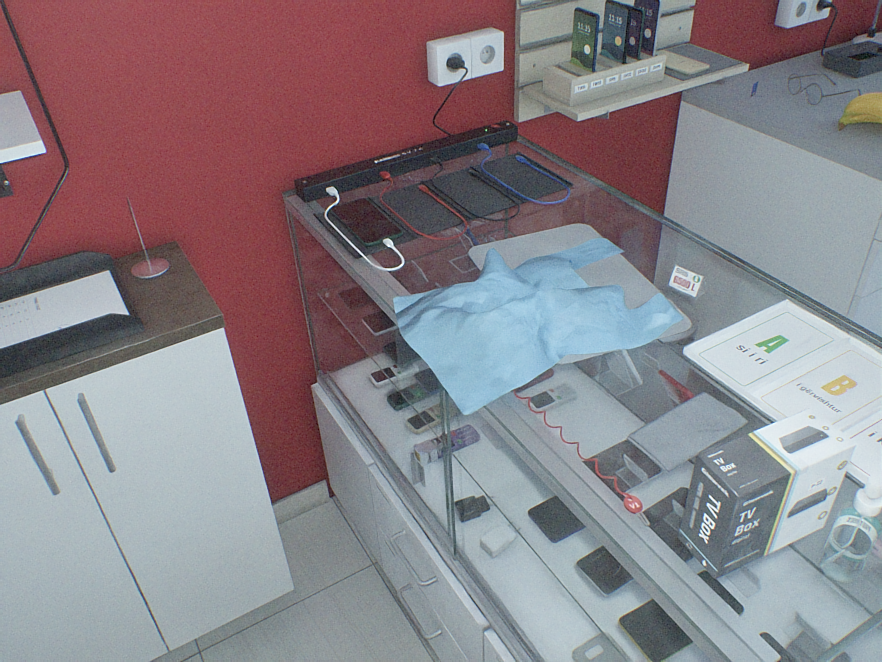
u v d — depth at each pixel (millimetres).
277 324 1743
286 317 1746
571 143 1921
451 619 1463
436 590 1486
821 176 1750
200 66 1371
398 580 1741
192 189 1479
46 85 1262
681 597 788
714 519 761
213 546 1603
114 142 1362
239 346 1721
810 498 783
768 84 2028
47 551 1394
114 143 1363
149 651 1666
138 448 1381
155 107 1367
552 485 930
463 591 1377
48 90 1267
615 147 2007
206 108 1414
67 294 1363
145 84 1339
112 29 1269
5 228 1342
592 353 1093
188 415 1400
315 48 1461
